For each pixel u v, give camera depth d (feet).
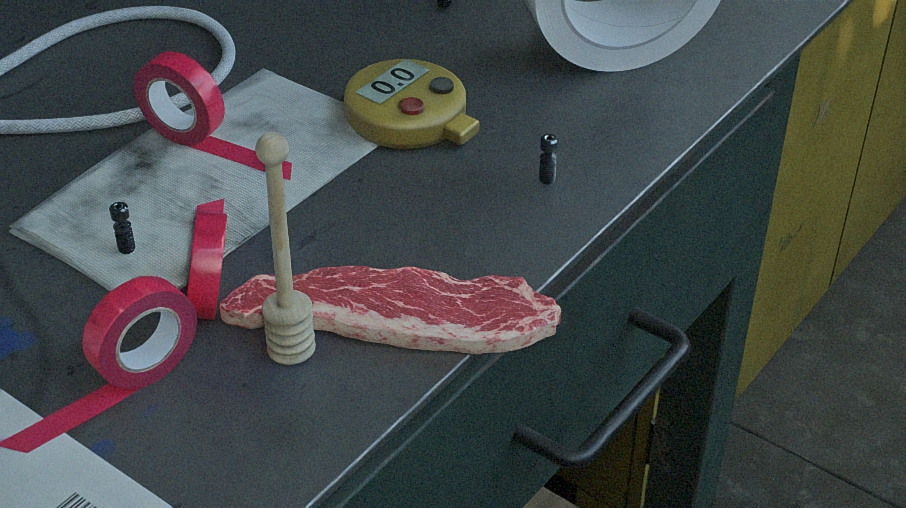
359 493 1.926
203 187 2.156
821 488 5.074
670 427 3.487
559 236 2.081
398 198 2.149
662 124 2.301
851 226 5.476
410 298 1.924
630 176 2.193
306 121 2.295
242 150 2.227
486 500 2.318
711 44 2.489
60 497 1.695
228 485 1.715
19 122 2.263
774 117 2.846
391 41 2.494
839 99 4.629
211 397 1.828
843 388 5.458
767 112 2.684
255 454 1.753
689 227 2.587
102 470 1.728
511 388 2.211
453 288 1.944
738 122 2.589
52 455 1.746
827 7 2.589
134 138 2.269
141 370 1.821
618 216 2.120
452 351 1.895
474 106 2.339
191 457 1.749
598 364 2.489
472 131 2.236
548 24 2.316
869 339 5.669
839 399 5.413
